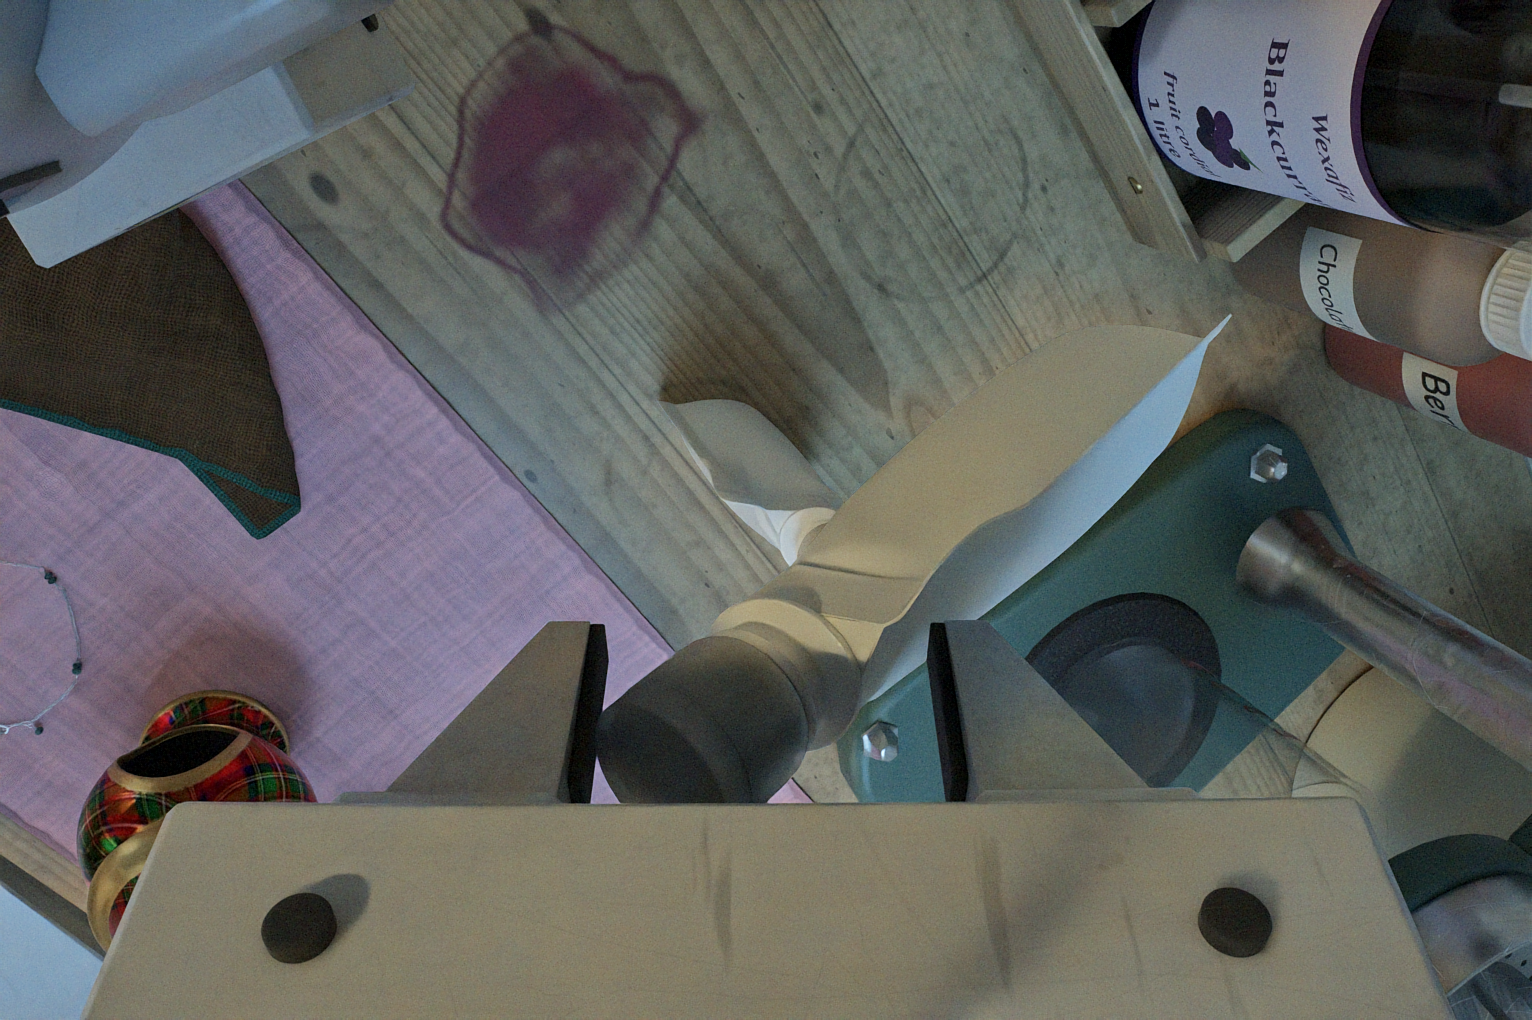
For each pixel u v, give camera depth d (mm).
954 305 492
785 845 114
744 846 114
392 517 450
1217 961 105
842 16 438
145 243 376
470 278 430
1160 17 423
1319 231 465
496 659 483
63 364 385
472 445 450
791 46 436
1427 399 504
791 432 490
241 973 103
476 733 154
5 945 628
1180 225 460
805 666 166
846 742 532
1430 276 419
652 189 439
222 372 404
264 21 141
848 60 444
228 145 217
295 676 460
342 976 103
